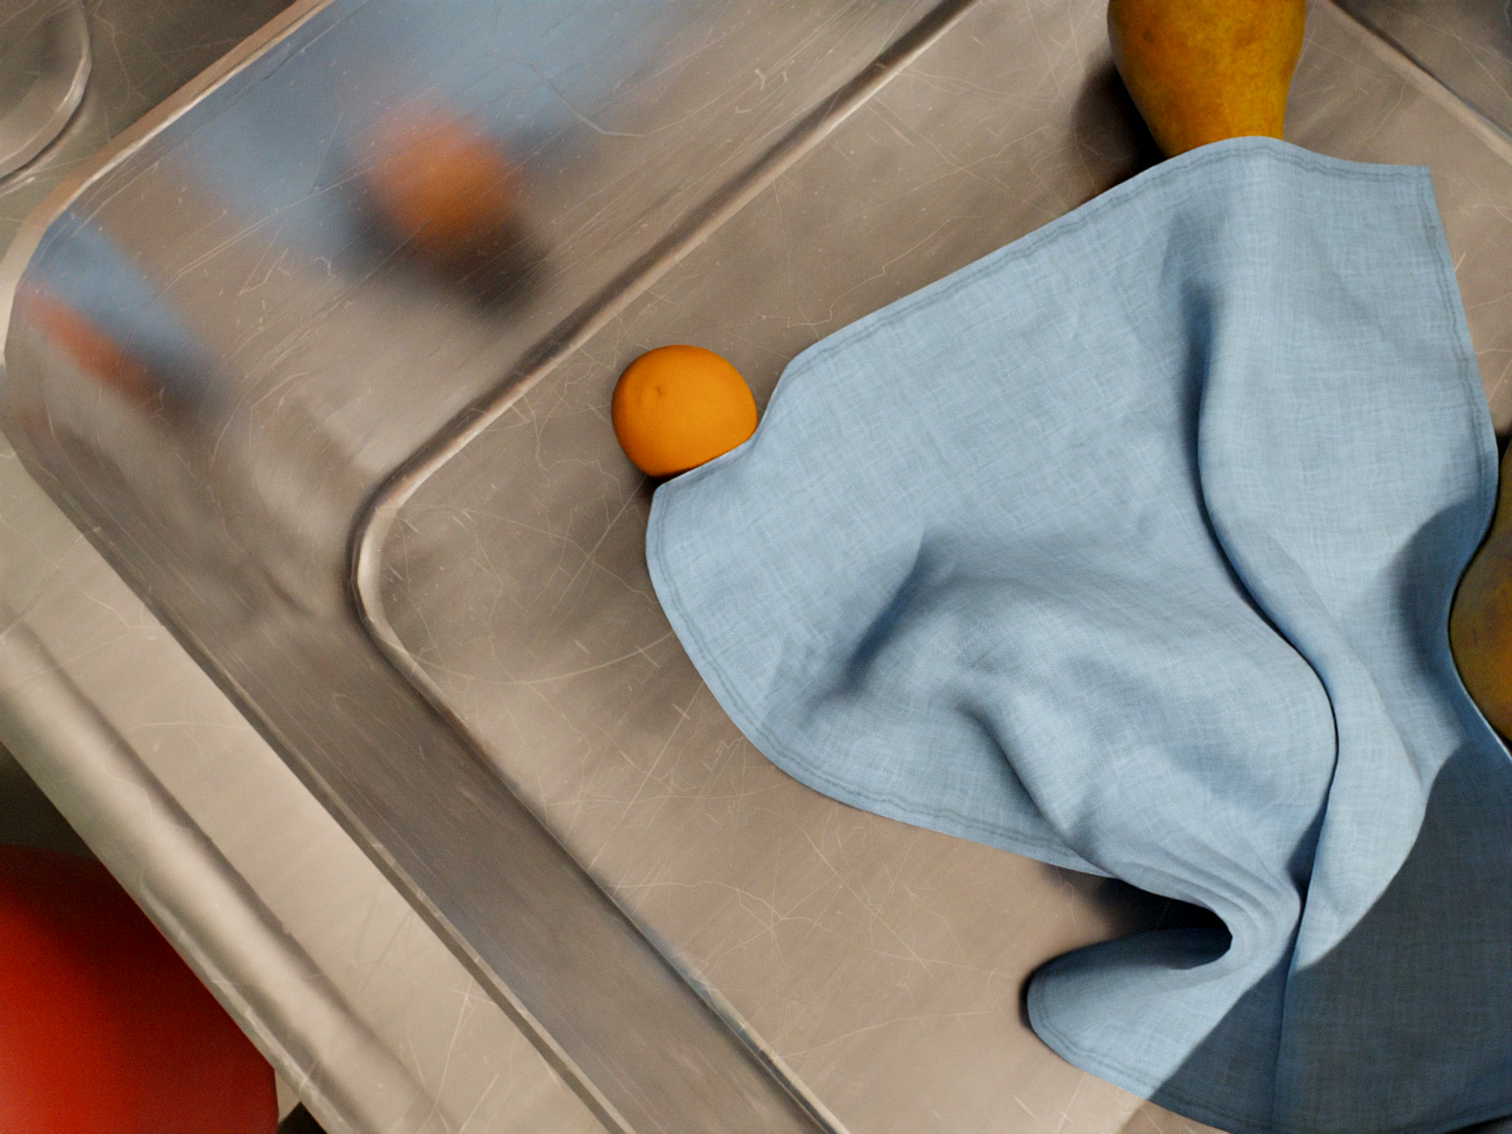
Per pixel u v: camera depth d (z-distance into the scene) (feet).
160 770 0.827
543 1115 0.779
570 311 1.587
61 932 1.567
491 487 1.575
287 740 0.844
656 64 1.351
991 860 1.473
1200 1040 1.419
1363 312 1.647
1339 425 1.608
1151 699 1.370
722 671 1.518
